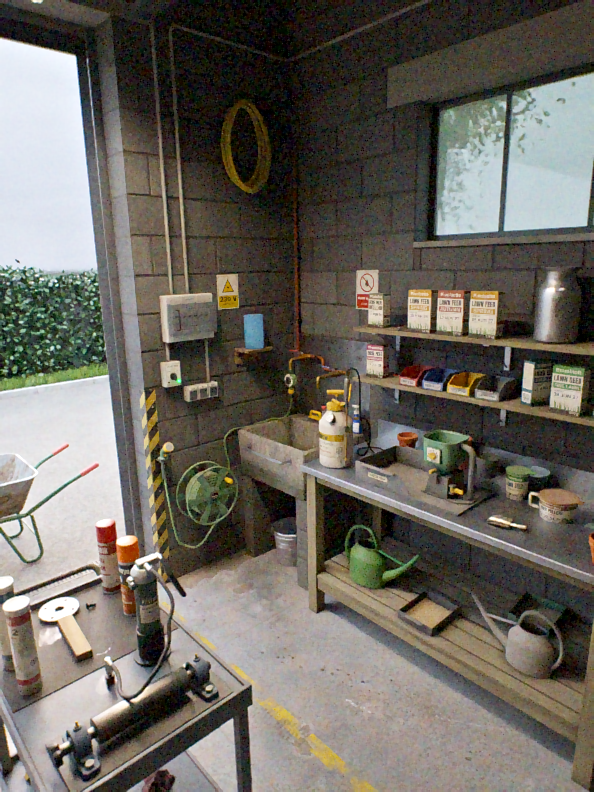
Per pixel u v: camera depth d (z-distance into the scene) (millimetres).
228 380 3244
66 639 1512
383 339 2815
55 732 1221
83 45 2587
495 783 1911
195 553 3291
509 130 2403
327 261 3205
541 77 2256
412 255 2754
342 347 3232
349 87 2860
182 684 1283
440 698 2296
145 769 1143
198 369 3085
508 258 2383
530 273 2322
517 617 2376
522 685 2049
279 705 2276
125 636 1536
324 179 3107
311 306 3377
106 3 2420
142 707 1214
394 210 2787
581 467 2307
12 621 1273
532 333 2363
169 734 1206
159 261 2810
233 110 2880
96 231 2901
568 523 2047
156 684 1262
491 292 2233
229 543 3466
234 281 3148
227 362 3216
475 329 2318
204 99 2829
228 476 3368
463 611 2496
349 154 2940
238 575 3248
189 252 2920
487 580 2765
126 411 3041
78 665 1425
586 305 2177
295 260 3351
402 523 3130
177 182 2804
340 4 2809
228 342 3200
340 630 2740
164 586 1325
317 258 3262
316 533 2760
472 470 2199
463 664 2202
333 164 3043
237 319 3213
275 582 3169
